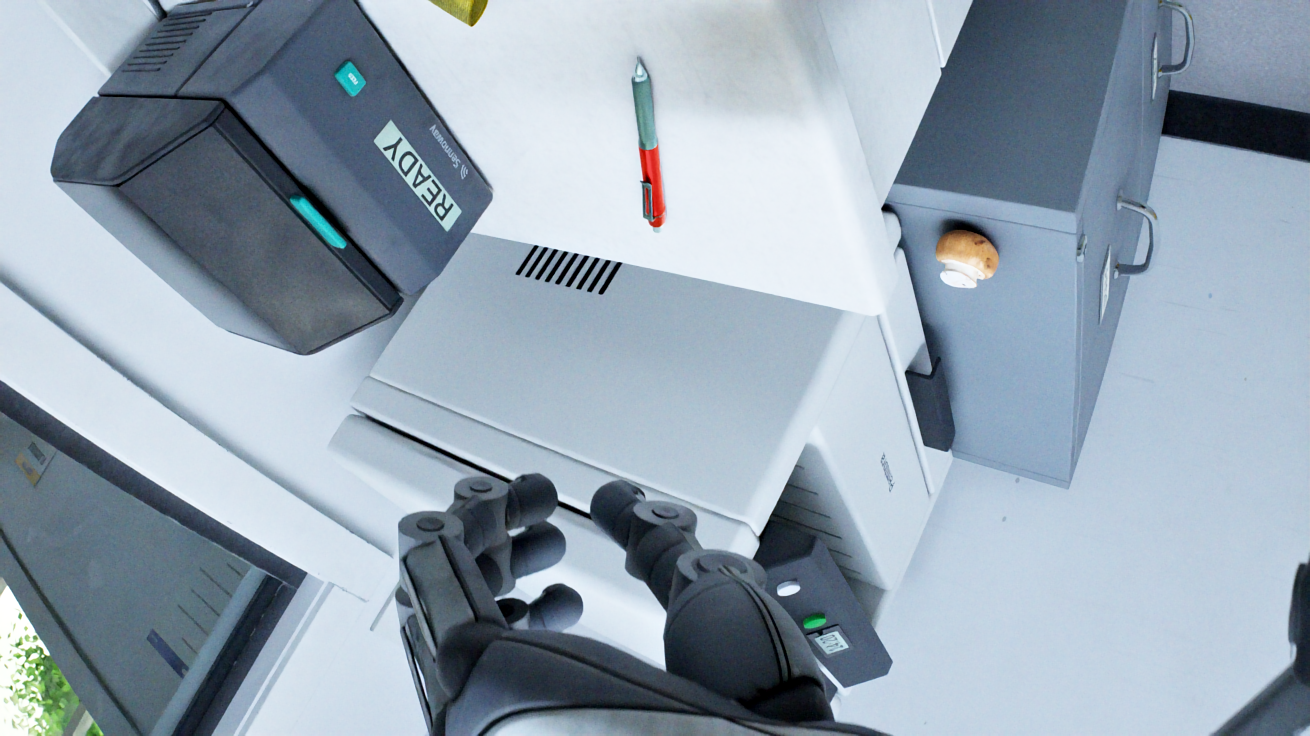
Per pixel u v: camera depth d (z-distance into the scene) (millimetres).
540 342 718
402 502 754
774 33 329
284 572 890
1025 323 692
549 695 156
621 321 695
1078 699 797
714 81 373
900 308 687
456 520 221
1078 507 911
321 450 865
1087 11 653
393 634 988
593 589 577
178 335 710
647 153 432
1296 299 912
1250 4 956
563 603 261
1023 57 653
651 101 403
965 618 900
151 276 677
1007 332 718
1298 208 971
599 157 477
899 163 515
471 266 810
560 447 650
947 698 859
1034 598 878
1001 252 633
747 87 366
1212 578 798
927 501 909
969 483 986
